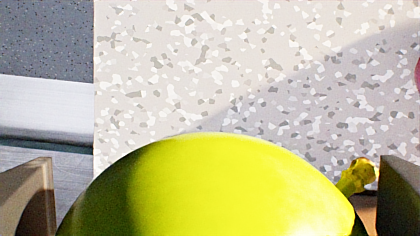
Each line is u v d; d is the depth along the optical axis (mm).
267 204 112
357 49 357
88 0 1396
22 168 129
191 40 362
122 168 119
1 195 118
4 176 125
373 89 365
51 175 134
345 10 350
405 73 361
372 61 359
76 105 1481
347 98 368
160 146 121
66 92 1474
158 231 110
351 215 120
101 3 357
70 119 1495
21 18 1420
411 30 352
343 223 117
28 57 1452
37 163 131
